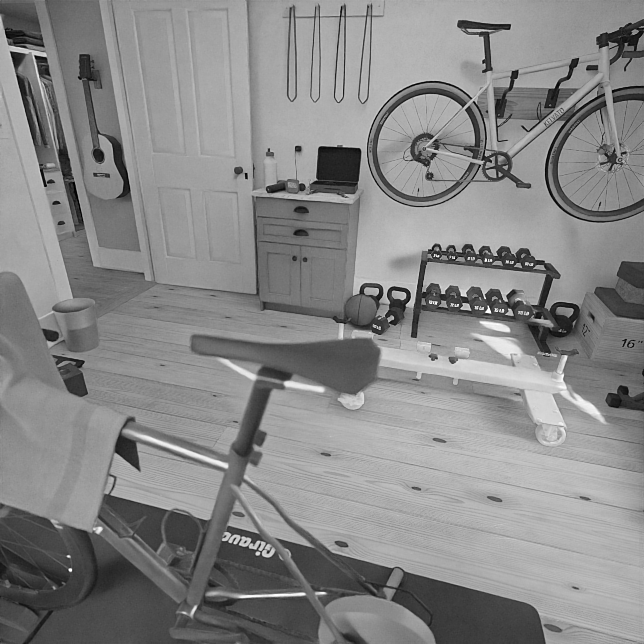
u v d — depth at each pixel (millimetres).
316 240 2627
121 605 1154
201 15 2490
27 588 1103
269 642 793
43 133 4027
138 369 2242
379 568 1276
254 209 2977
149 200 3086
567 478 1643
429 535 1392
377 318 2688
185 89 2689
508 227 2757
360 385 475
